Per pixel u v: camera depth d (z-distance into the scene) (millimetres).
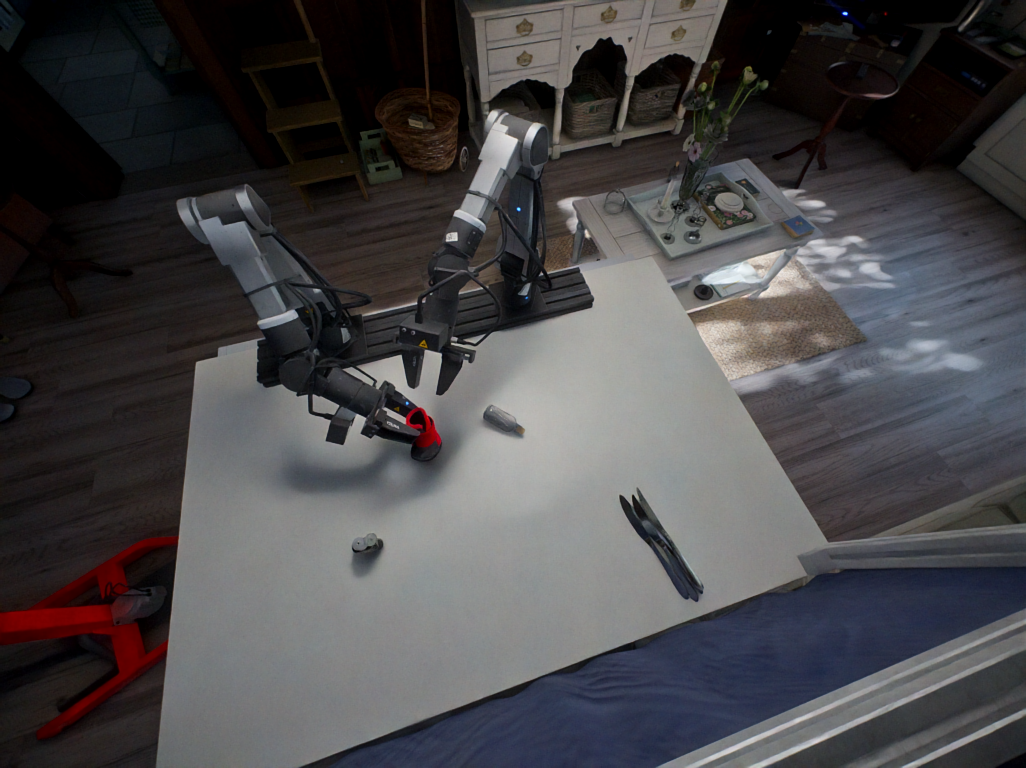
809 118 3004
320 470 838
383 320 973
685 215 1762
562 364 962
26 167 2304
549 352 978
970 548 509
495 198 632
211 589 733
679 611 718
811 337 2049
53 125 2234
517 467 842
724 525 788
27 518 1632
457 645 693
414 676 673
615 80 2836
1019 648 234
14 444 1781
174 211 2503
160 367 1970
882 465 1745
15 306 2147
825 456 1763
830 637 457
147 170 2694
